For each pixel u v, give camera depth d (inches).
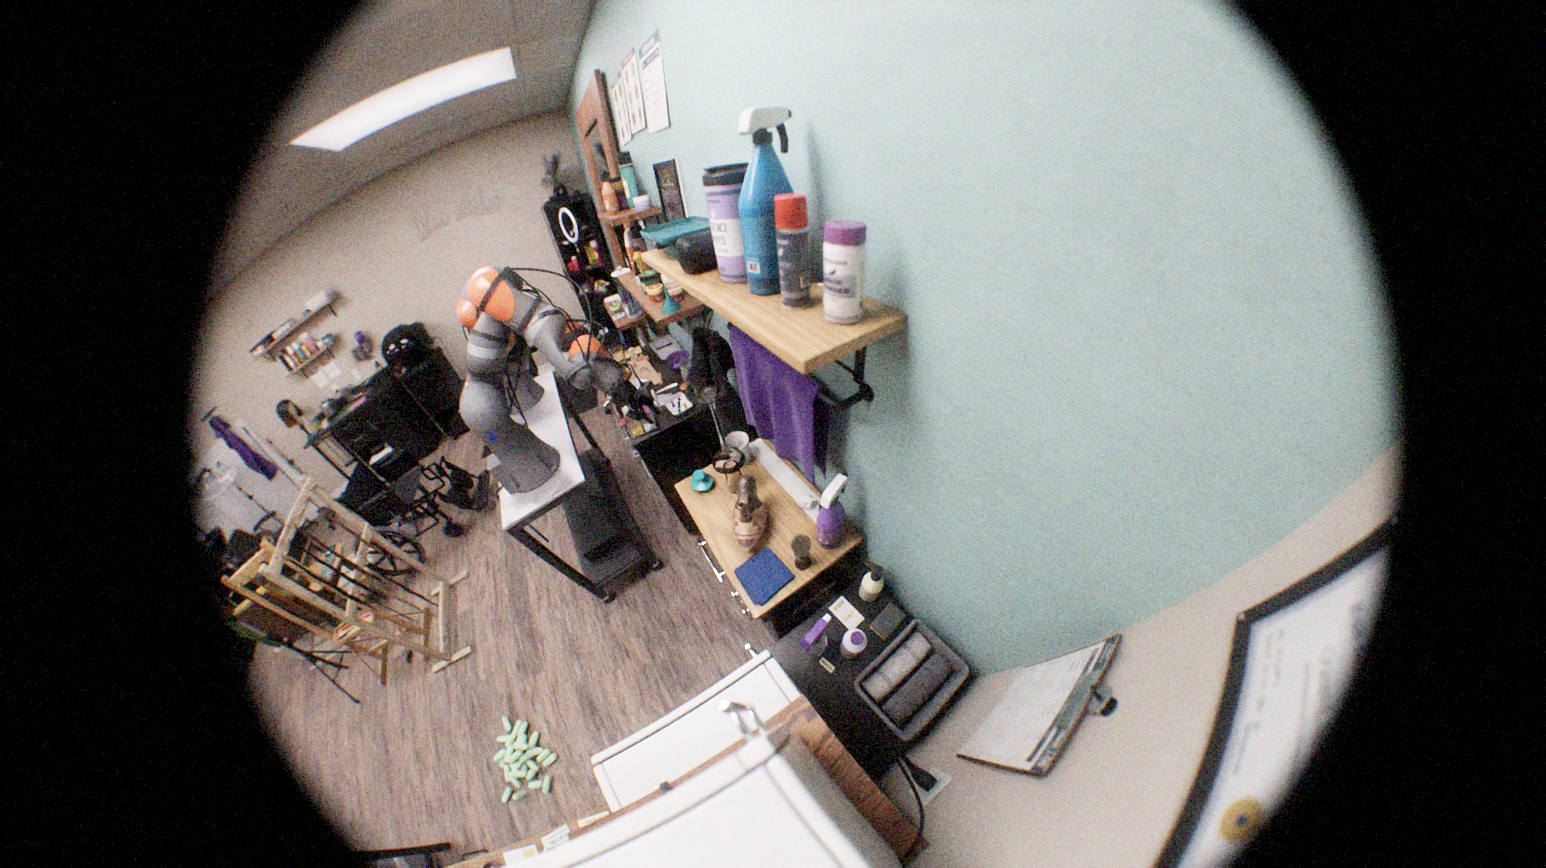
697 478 39.96
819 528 32.49
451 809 26.41
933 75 9.56
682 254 23.70
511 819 29.12
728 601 63.83
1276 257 3.81
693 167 29.49
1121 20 3.72
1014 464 16.40
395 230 63.18
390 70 16.45
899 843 10.15
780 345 16.13
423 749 32.95
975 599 24.45
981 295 13.82
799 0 10.87
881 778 23.43
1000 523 18.99
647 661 54.78
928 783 15.41
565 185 95.72
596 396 116.46
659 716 47.56
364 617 38.37
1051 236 9.93
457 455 97.85
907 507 27.29
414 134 41.01
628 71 29.75
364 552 37.78
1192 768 3.58
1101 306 9.57
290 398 53.19
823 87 13.76
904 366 20.35
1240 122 2.94
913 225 14.82
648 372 62.88
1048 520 15.71
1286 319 4.13
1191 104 3.80
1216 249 5.35
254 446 43.18
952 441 19.75
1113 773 6.08
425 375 84.68
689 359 65.46
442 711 40.20
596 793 36.28
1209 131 3.83
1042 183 9.12
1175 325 7.49
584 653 54.89
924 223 14.27
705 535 36.96
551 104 70.00
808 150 17.28
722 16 14.89
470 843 22.97
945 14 7.43
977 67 8.15
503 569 67.10
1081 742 8.96
